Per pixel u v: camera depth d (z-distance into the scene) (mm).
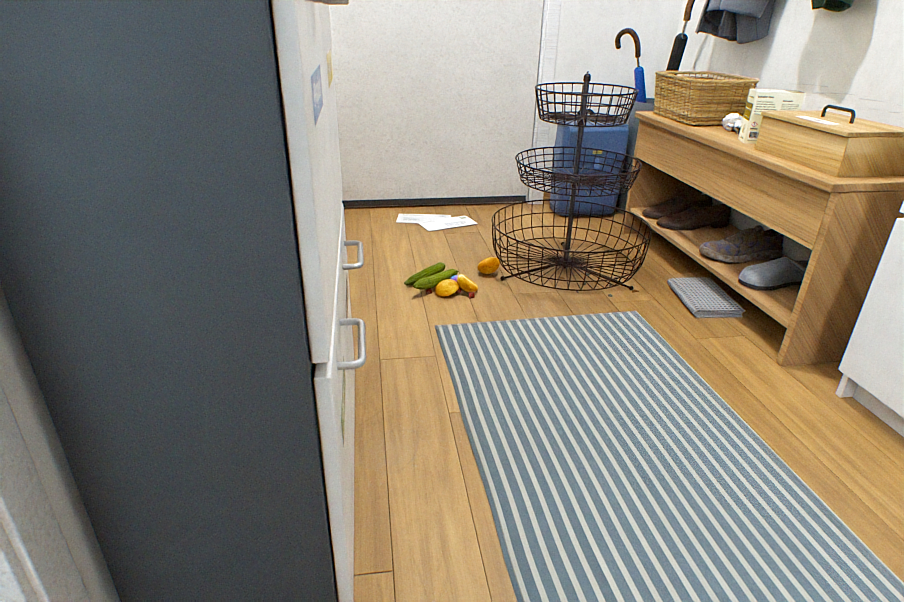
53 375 530
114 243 483
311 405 586
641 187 2155
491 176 2486
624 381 1330
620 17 2267
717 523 962
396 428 1175
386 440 1142
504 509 982
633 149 2322
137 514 618
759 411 1243
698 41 2181
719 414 1225
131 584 663
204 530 642
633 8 2259
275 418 587
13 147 439
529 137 2433
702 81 1700
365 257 1985
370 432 1163
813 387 1326
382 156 2381
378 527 949
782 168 1333
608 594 841
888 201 1233
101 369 534
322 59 711
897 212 1249
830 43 1571
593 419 1204
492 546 919
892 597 844
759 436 1163
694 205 2076
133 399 553
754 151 1464
